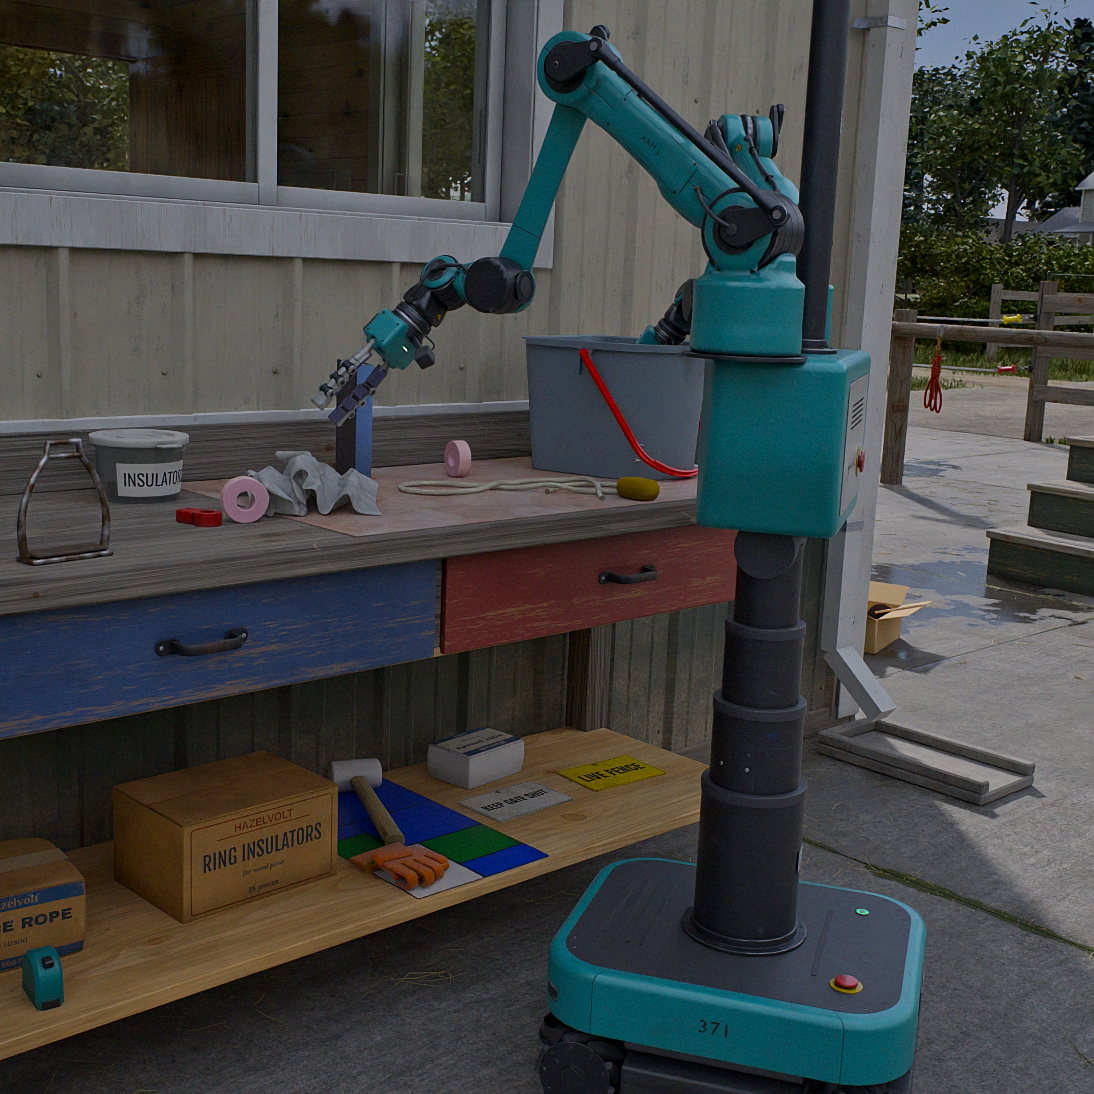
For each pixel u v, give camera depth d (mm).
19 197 2298
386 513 2297
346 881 2428
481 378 3023
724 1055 2064
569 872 3052
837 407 1905
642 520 2483
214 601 1969
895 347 9006
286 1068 2265
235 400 2653
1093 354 11867
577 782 2942
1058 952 2775
